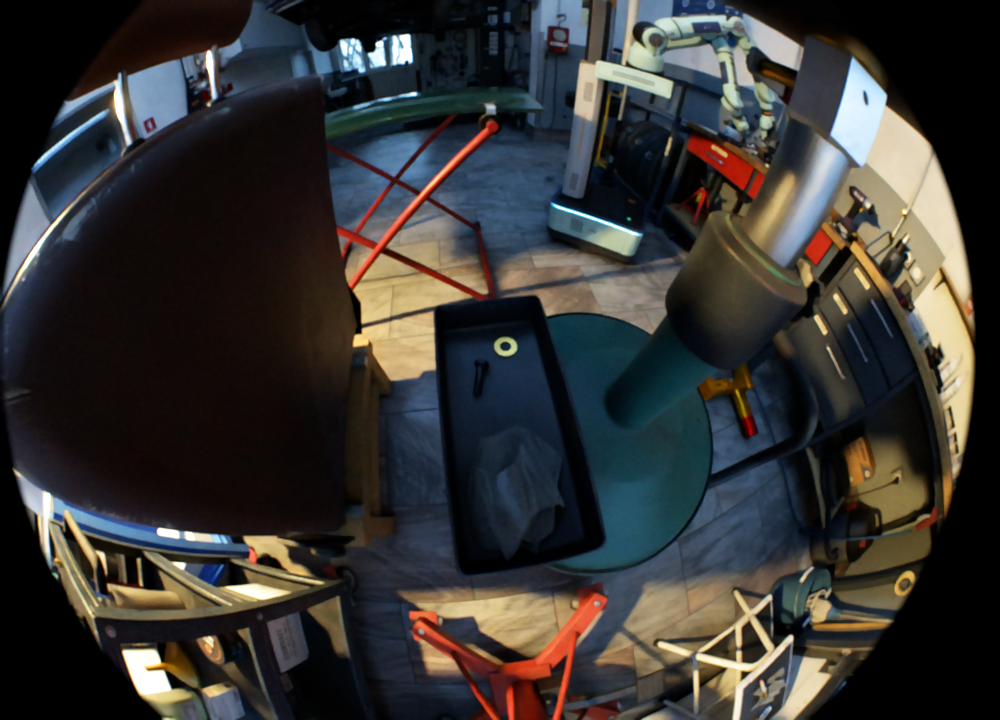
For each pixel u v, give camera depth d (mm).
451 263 1443
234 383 169
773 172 62
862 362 357
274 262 235
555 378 253
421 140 2857
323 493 347
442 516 801
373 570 683
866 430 414
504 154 2423
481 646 545
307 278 335
